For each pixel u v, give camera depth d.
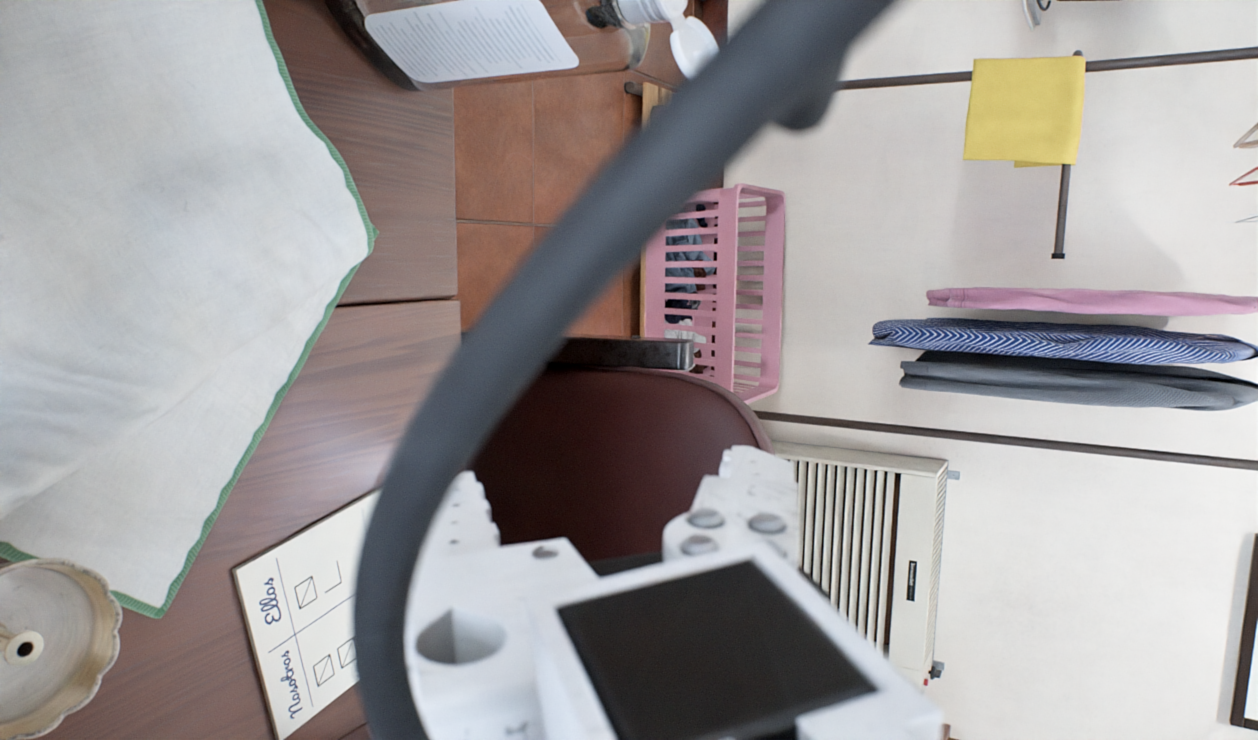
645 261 2.187
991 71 1.738
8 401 0.283
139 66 0.320
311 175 0.375
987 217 2.183
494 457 0.878
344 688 0.437
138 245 0.324
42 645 0.267
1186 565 2.091
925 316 2.289
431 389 0.055
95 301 0.312
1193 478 2.058
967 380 1.806
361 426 0.436
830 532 2.349
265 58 0.365
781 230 2.329
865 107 2.281
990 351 1.778
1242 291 1.960
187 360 0.329
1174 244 2.007
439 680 0.107
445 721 0.103
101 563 0.324
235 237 0.346
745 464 0.201
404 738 0.080
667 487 0.760
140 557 0.337
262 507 0.387
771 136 2.409
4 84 0.283
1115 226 2.056
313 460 0.410
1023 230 2.149
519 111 1.747
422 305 0.467
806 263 2.416
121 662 0.336
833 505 2.352
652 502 0.771
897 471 2.218
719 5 2.411
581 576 0.132
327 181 0.381
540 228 1.849
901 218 2.280
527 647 0.114
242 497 0.377
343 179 0.388
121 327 0.316
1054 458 2.193
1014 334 1.747
